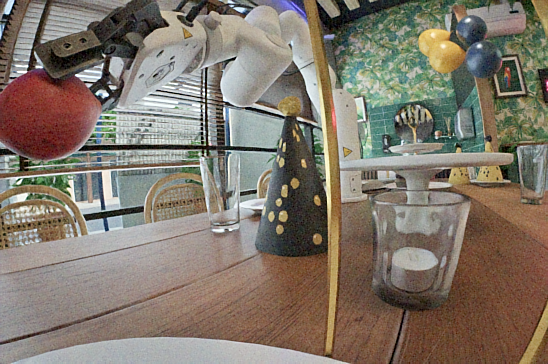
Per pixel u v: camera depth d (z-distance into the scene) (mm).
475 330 57
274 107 1413
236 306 118
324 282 140
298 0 1996
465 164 134
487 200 300
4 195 297
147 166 767
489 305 67
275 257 197
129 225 2988
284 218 207
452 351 53
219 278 157
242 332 93
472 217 221
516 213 188
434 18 1642
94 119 117
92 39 85
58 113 81
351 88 2664
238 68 273
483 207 257
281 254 200
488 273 94
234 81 288
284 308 113
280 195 215
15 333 50
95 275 143
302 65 513
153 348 57
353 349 72
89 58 89
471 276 99
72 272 141
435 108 1909
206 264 186
